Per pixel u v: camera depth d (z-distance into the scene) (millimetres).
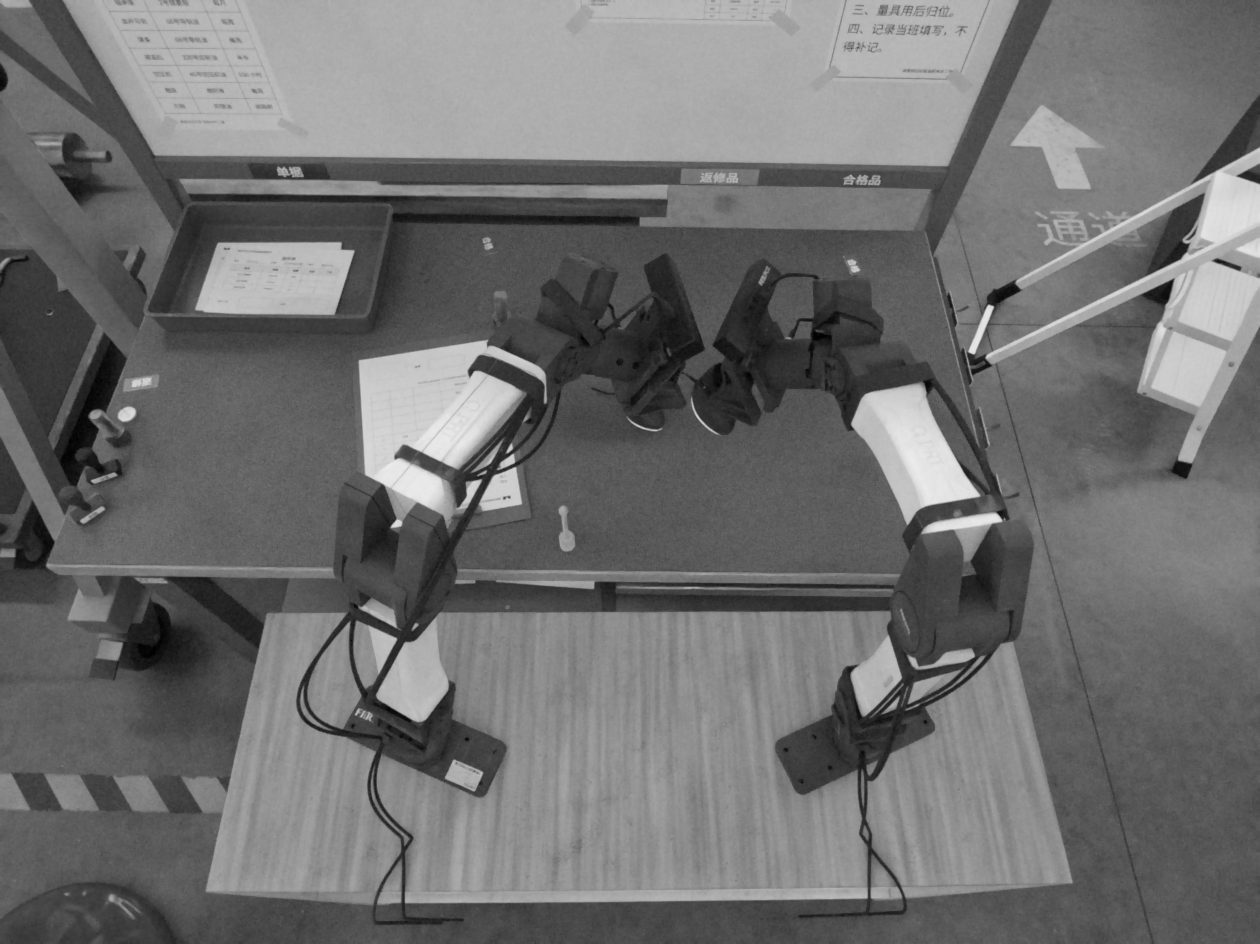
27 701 1751
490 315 1281
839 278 845
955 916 1568
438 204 1462
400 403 1190
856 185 1346
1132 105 2837
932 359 1249
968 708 1031
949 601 652
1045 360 2259
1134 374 2238
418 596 677
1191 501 2038
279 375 1218
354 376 1215
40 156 1365
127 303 1616
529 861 936
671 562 1073
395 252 1347
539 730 1011
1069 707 1774
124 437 1145
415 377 1214
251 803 964
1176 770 1709
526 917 1559
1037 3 1076
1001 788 983
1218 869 1614
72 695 1759
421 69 1180
